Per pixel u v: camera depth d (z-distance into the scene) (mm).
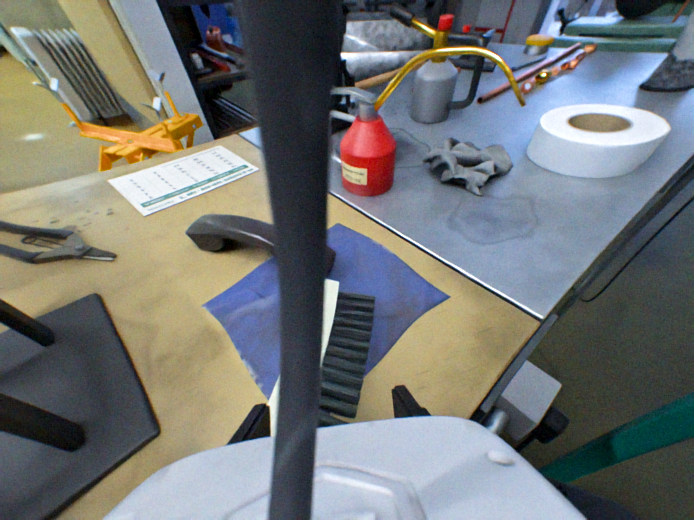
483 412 333
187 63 1942
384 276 375
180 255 412
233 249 418
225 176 552
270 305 348
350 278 374
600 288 1420
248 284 372
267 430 150
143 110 2286
